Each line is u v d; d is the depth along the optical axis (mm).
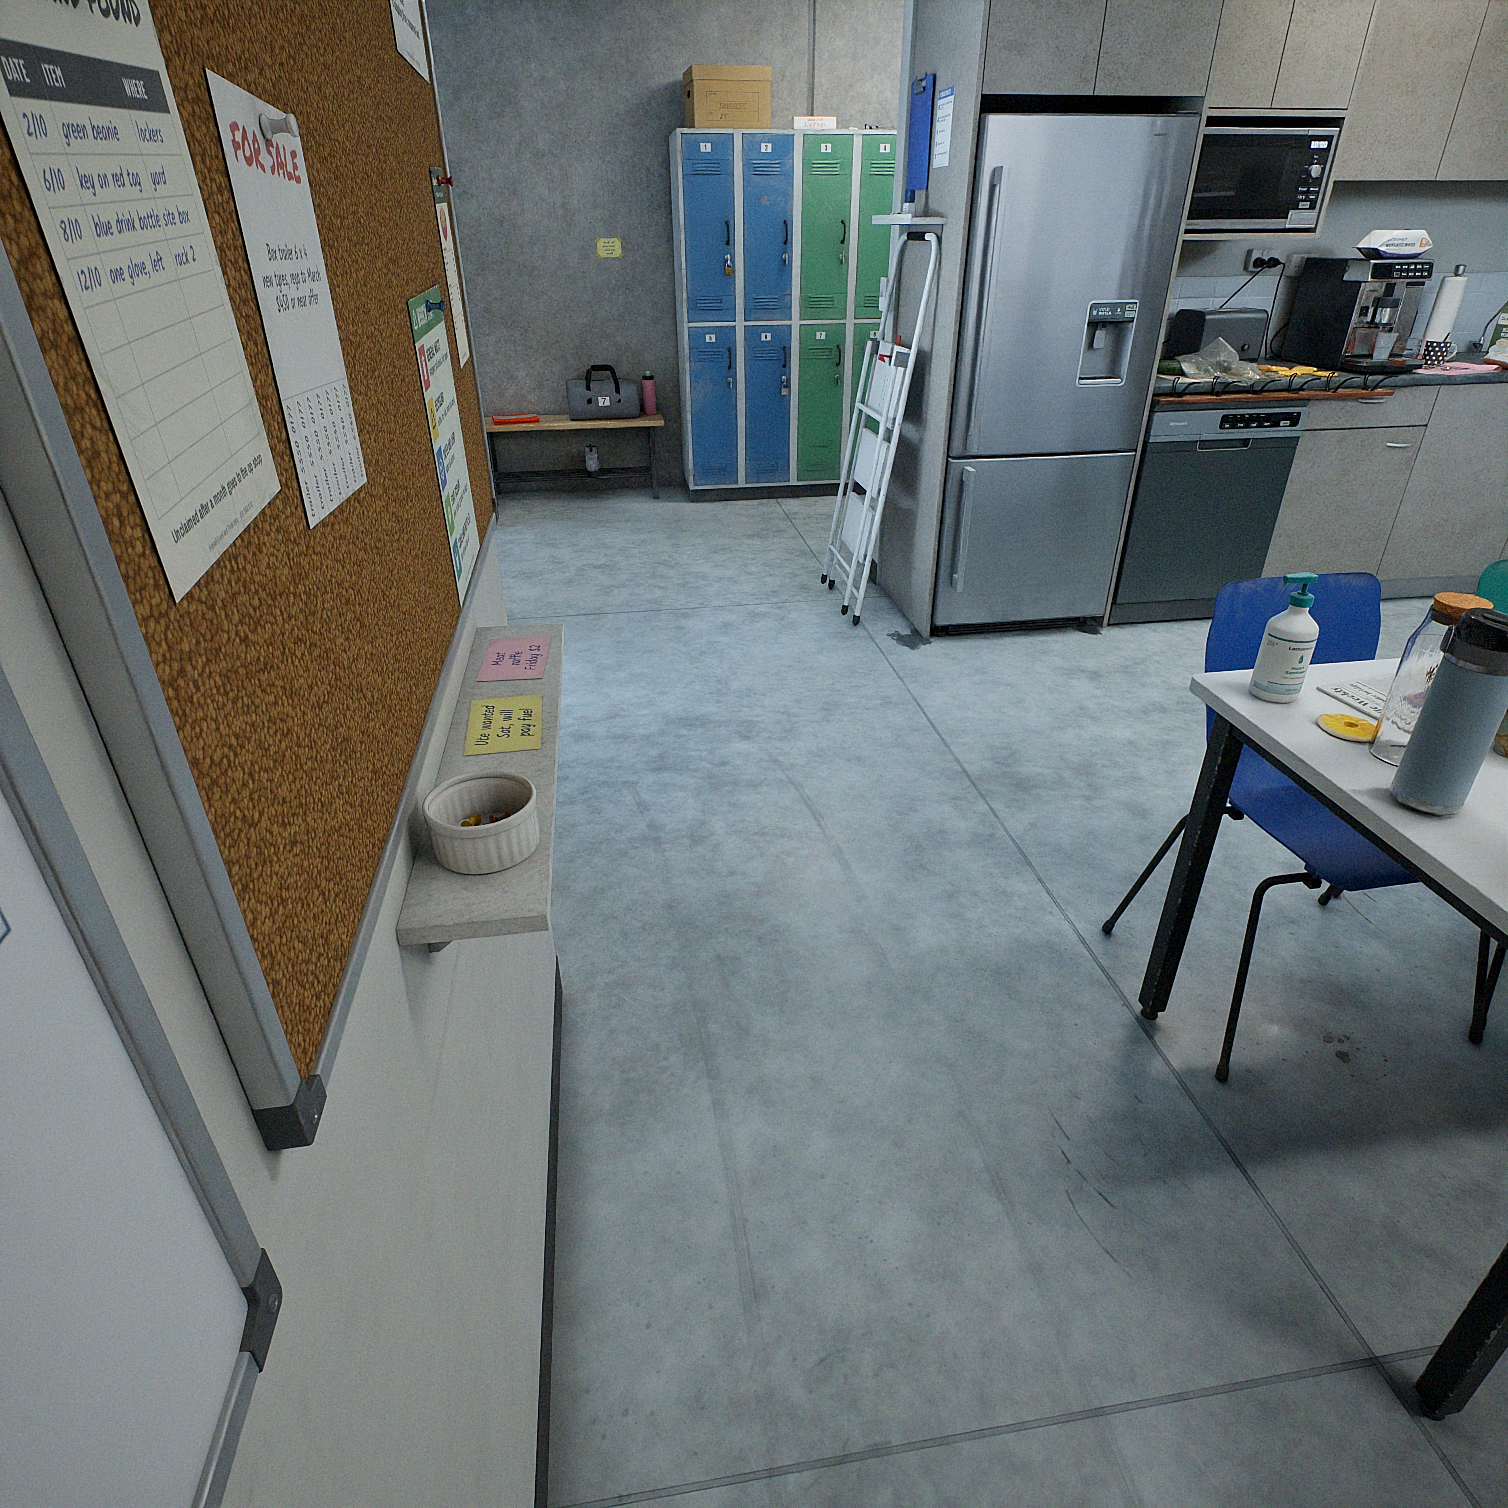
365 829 580
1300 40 2888
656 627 3708
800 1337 1339
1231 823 2475
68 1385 259
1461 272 3618
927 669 3342
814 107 4881
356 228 683
